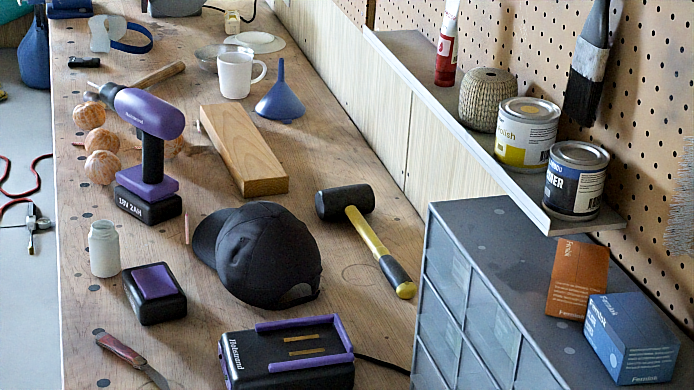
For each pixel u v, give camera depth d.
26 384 2.639
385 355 1.375
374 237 1.617
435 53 1.513
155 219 1.663
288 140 2.020
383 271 1.549
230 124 1.986
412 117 1.752
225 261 1.476
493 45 1.334
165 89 2.242
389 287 1.534
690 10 0.905
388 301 1.499
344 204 1.696
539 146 1.124
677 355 0.857
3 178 3.700
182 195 1.778
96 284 1.500
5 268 3.152
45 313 2.939
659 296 0.997
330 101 2.227
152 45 2.497
